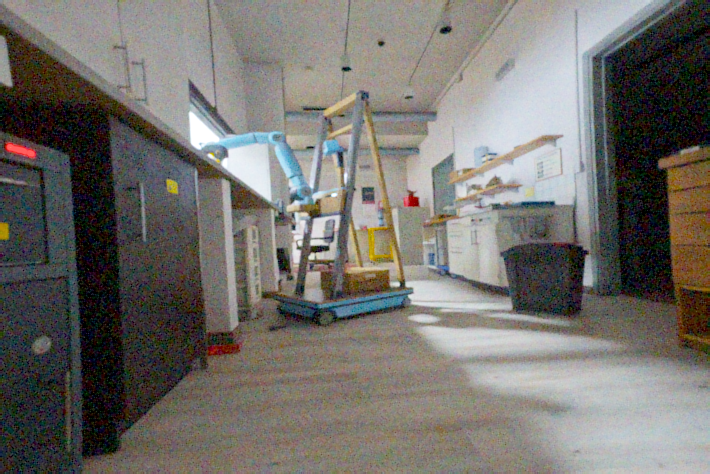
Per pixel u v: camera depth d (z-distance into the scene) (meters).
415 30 3.853
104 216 0.780
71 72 0.635
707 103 3.786
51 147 0.770
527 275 2.060
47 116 0.770
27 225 0.595
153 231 0.947
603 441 0.754
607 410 0.881
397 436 0.793
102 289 0.779
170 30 1.299
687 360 1.208
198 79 2.748
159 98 1.167
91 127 0.778
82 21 0.826
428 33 3.918
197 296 1.232
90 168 0.778
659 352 1.290
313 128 6.071
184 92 1.384
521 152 3.222
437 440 0.771
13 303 0.561
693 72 3.885
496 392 0.999
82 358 0.774
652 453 0.715
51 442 0.610
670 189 1.327
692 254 1.263
